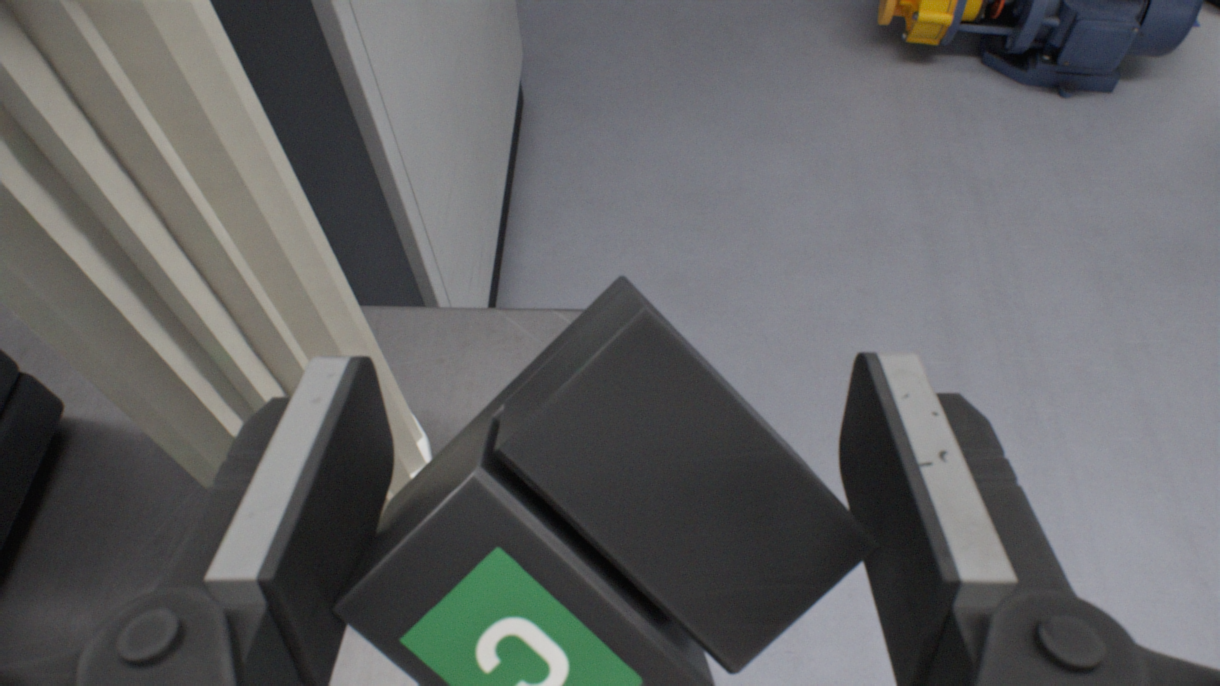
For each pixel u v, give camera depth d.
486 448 0.103
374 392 0.114
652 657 0.100
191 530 0.092
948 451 0.093
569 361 0.102
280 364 0.170
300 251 0.164
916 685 0.090
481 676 0.099
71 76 0.110
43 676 0.079
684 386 0.094
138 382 0.155
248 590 0.083
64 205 0.121
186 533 0.092
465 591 0.097
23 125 0.111
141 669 0.074
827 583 0.100
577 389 0.094
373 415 0.113
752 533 0.098
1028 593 0.077
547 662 0.099
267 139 0.153
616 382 0.094
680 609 0.099
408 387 0.271
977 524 0.085
